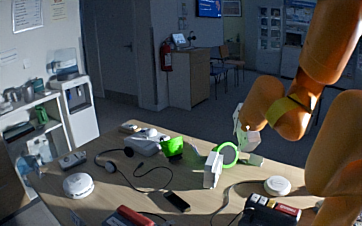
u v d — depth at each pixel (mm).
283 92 421
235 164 779
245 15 5657
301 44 4618
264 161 780
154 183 707
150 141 882
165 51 3121
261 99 427
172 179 724
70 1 1867
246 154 832
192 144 924
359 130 187
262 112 446
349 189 253
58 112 1705
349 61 4252
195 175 737
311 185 292
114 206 609
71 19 1955
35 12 1589
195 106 3632
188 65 3177
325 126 260
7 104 1322
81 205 604
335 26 219
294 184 642
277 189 602
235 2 5646
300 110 396
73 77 1862
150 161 824
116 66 3703
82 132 2034
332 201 318
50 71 1933
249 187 660
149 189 681
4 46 1435
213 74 3727
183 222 552
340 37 224
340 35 222
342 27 212
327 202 330
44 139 2005
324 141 257
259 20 5318
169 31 3287
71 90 1954
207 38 4258
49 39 1822
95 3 3466
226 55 4781
